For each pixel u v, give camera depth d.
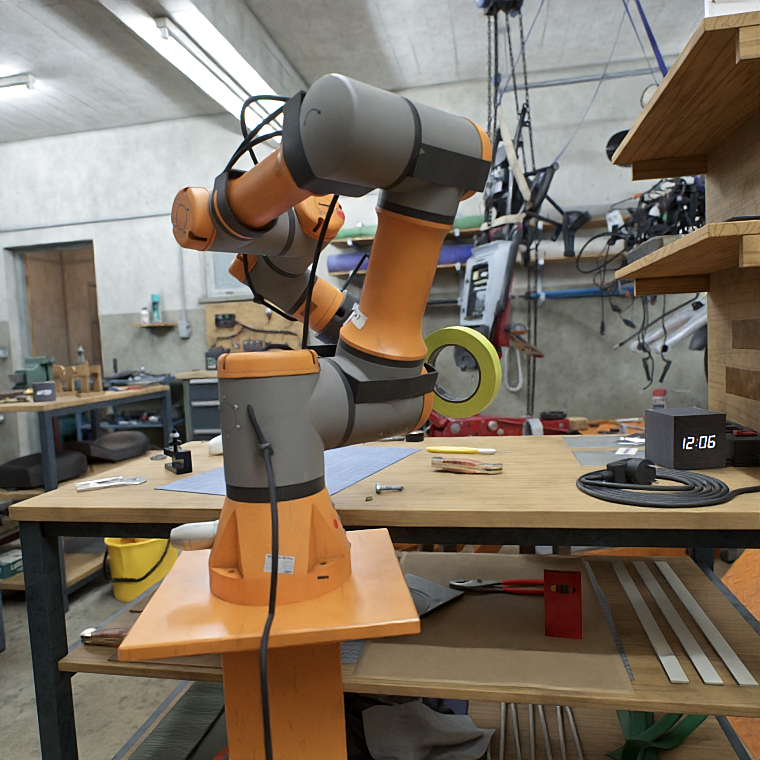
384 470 0.943
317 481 0.514
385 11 3.284
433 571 1.124
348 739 0.984
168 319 4.817
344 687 0.775
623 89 4.042
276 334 4.605
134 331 4.883
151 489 0.891
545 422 2.561
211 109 4.517
